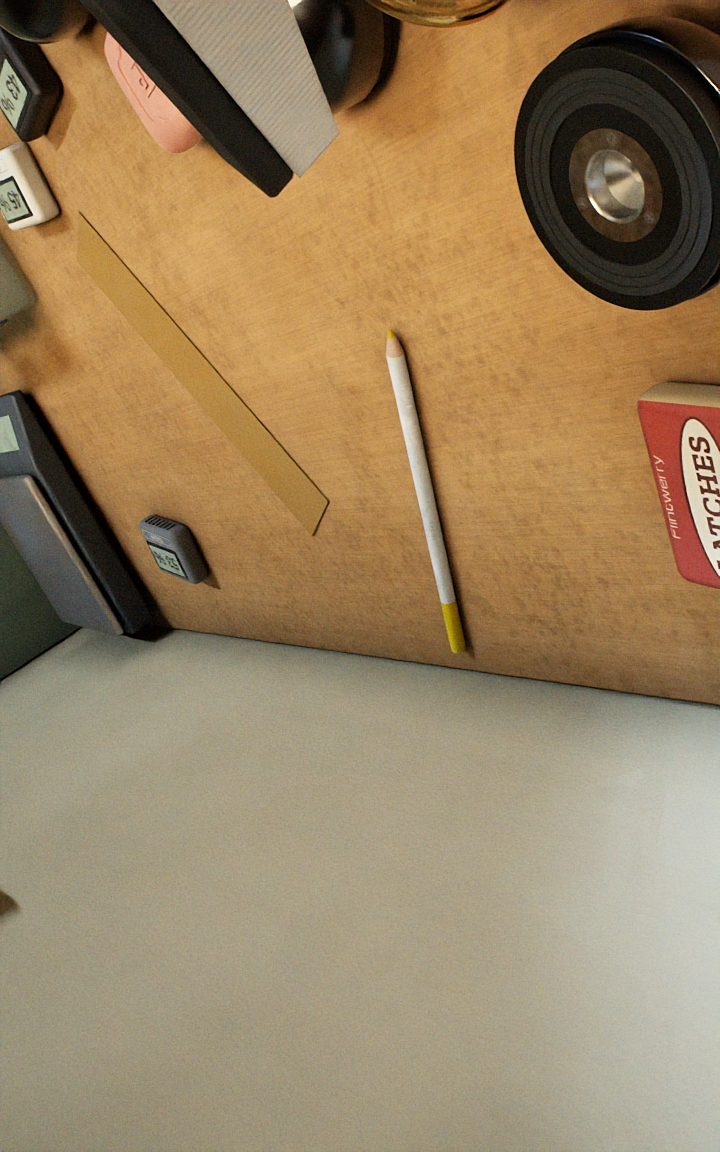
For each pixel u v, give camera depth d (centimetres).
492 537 56.8
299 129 6.5
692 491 41.7
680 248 32.6
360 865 53.6
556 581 54.7
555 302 44.4
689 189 31.3
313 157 6.7
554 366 46.4
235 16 5.7
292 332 60.3
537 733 56.8
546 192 35.2
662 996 37.5
